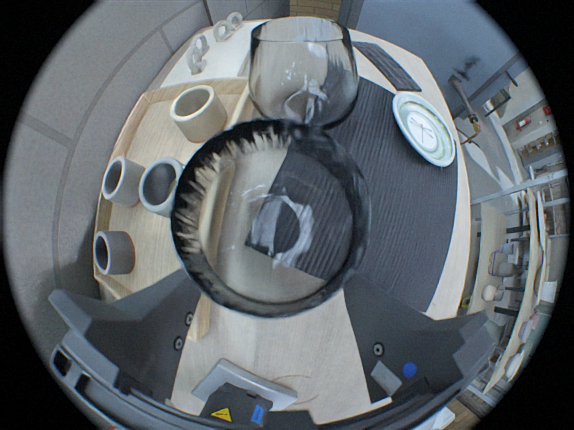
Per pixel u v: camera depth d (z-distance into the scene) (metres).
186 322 0.066
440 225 0.150
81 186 0.119
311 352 0.138
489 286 0.420
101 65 0.068
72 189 0.101
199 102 0.147
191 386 0.126
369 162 0.158
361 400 0.122
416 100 0.152
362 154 0.159
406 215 0.151
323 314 0.143
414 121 0.157
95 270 0.117
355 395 0.125
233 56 0.170
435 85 0.187
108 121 0.140
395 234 0.149
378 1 0.250
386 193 0.154
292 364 0.135
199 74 0.166
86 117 0.092
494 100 1.353
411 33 0.356
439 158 0.146
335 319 0.142
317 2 0.529
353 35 0.199
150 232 0.146
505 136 1.334
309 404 0.124
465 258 0.147
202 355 0.135
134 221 0.148
